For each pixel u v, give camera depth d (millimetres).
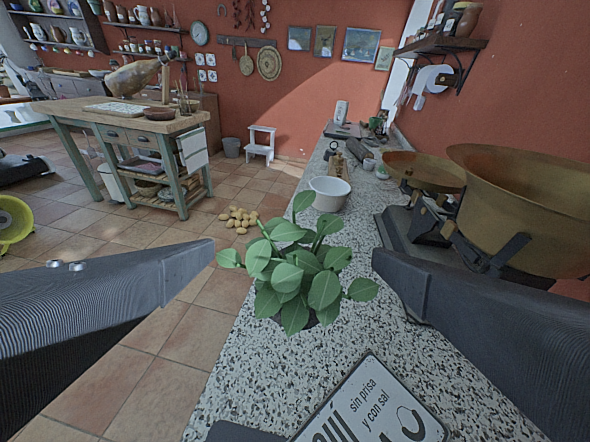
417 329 439
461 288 53
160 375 1090
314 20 2533
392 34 2456
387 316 456
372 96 2837
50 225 1882
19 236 1641
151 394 1028
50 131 3733
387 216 678
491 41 799
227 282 1573
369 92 2819
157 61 1717
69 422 929
